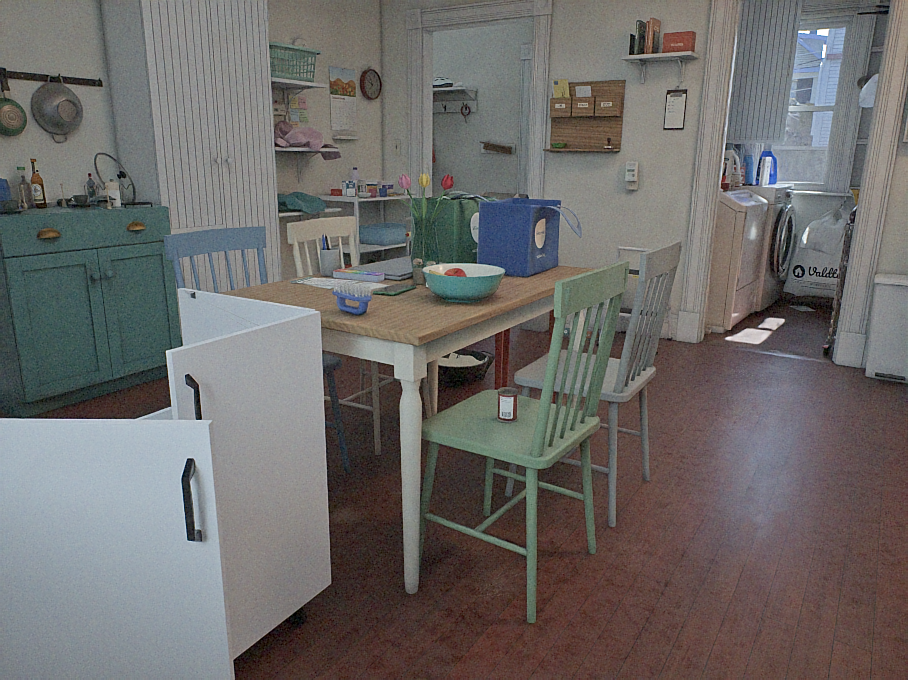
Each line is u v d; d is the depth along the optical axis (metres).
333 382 2.465
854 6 5.099
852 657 1.646
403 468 1.768
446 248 2.540
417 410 1.722
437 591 1.876
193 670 1.006
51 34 3.257
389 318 1.778
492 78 6.819
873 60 5.121
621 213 4.520
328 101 4.868
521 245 2.373
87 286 3.140
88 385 3.207
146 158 3.490
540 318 4.630
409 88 5.176
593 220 4.634
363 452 2.745
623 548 2.093
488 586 1.901
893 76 3.570
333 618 1.762
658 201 4.374
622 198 4.495
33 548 0.951
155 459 0.918
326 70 4.807
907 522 2.263
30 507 0.934
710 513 2.305
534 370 2.345
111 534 0.946
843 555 2.070
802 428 3.042
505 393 1.861
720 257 4.595
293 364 1.508
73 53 3.355
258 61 3.885
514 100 6.742
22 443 0.910
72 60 3.356
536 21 4.534
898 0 3.491
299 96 4.621
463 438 1.775
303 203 4.491
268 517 1.509
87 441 0.910
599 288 1.647
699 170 4.183
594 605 1.825
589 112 4.416
